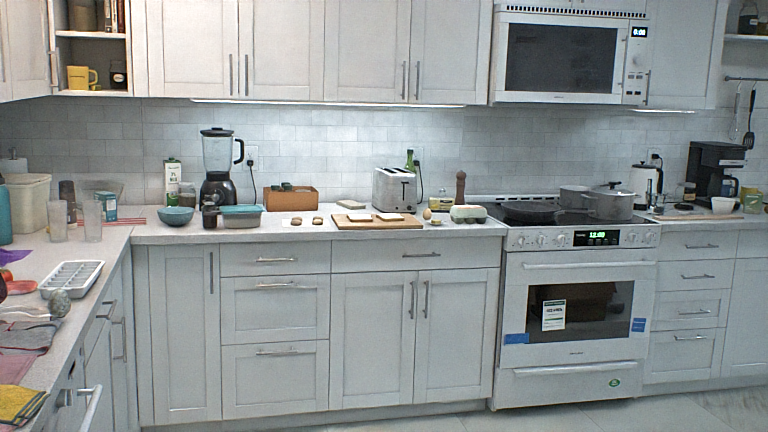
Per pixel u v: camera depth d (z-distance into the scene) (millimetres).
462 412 3252
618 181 3640
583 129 3684
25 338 1608
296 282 2864
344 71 3016
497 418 3206
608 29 3188
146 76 2824
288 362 2933
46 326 1660
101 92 2799
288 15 2915
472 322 3100
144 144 3180
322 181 3409
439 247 2983
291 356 2931
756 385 3634
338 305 2927
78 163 3128
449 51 3108
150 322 2765
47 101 3048
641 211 3476
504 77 3115
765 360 3536
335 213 3181
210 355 2839
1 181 2408
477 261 3038
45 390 1366
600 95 3243
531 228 3019
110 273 2160
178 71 2857
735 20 3780
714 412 3333
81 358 1857
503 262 3069
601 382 3277
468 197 3547
